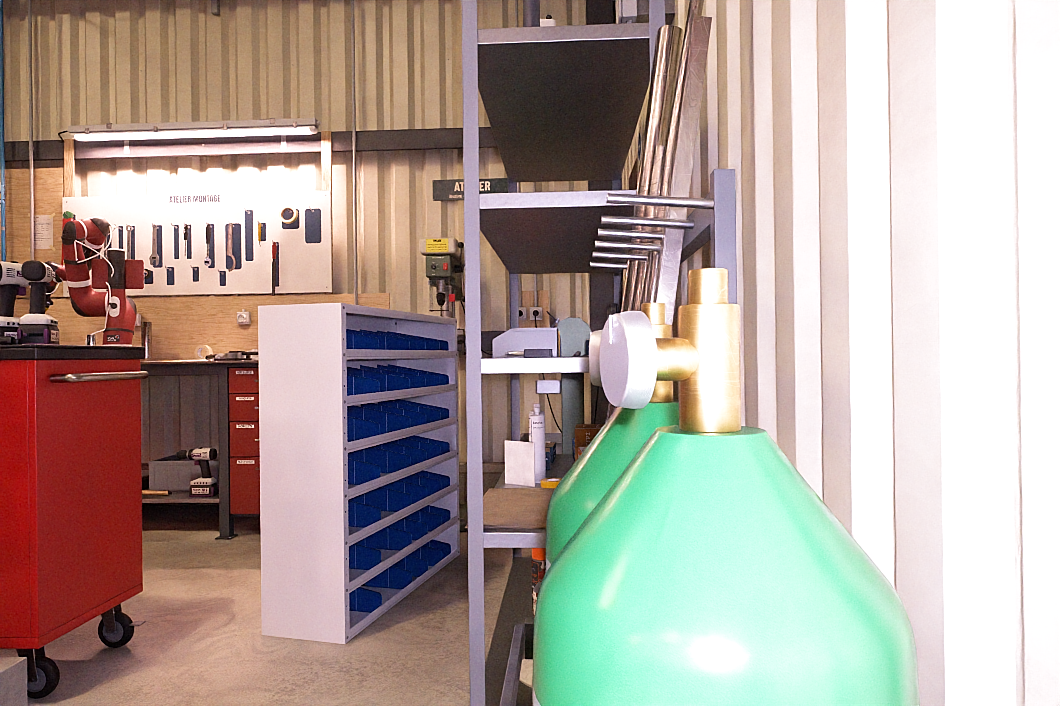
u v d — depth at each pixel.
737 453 0.351
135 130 4.113
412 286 4.309
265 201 4.198
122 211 4.247
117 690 1.881
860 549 0.356
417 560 2.810
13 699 1.707
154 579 2.833
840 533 0.348
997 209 0.594
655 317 0.620
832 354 0.878
